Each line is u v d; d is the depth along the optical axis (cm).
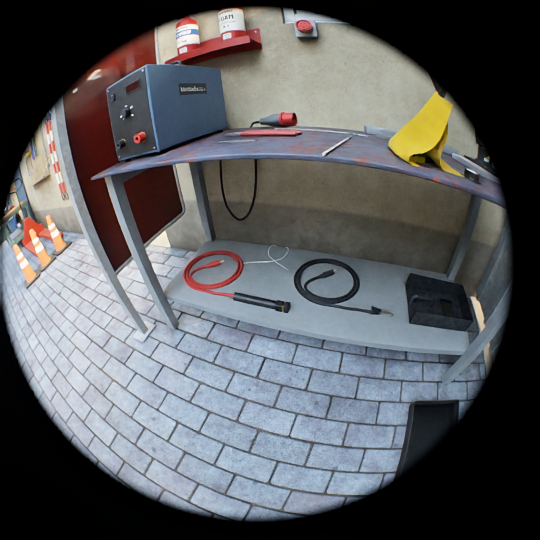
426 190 81.0
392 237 102.8
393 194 90.1
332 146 42.4
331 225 113.2
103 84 55.0
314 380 82.7
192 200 135.3
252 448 62.6
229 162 111.7
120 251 92.4
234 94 87.0
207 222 123.6
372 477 43.8
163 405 76.8
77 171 61.9
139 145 55.9
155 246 174.3
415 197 85.7
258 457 59.2
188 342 102.8
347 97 71.7
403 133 36.7
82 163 62.9
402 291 86.9
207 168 118.1
